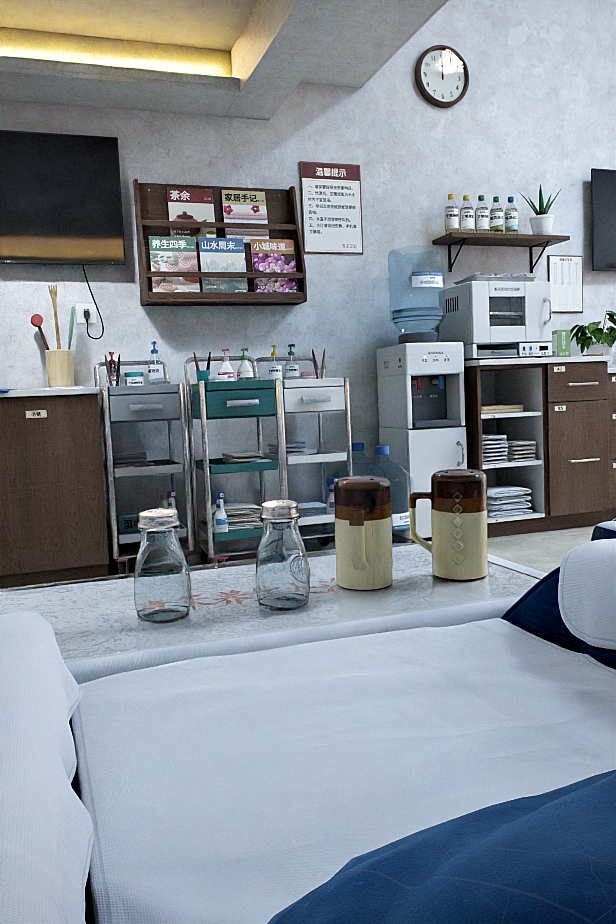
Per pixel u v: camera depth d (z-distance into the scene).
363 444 3.690
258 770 0.565
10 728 0.389
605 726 0.608
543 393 3.720
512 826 0.240
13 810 0.301
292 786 0.538
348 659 0.788
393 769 0.547
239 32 3.204
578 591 0.779
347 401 3.369
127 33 3.169
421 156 3.898
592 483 3.825
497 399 4.085
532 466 3.832
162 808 0.515
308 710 0.665
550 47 4.105
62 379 3.266
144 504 3.550
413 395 3.693
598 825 0.219
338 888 0.244
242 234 3.571
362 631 0.930
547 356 3.956
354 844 0.462
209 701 0.690
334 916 0.219
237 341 3.646
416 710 0.655
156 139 3.467
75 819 0.383
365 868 0.250
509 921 0.161
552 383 3.711
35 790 0.329
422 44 3.862
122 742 0.615
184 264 3.436
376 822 0.484
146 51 3.254
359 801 0.503
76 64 3.057
